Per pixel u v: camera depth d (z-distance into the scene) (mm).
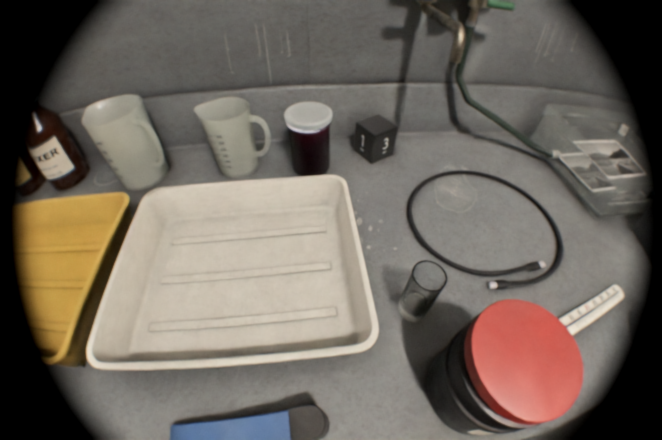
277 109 585
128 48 463
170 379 314
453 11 485
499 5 418
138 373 315
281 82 559
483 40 529
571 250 448
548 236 468
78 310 298
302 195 474
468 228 478
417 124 650
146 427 277
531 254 443
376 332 296
